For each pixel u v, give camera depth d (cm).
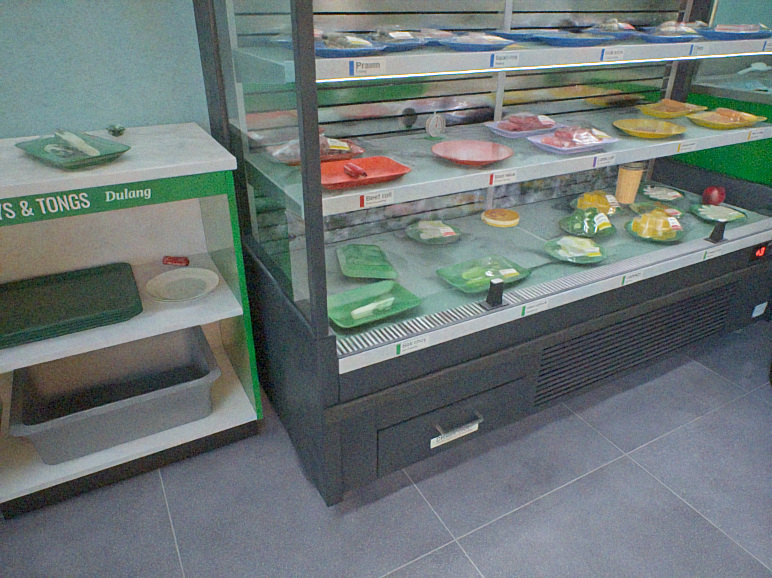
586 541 133.7
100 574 125.1
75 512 139.9
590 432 167.2
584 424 170.3
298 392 132.8
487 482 149.6
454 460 156.6
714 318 189.8
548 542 133.3
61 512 139.9
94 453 143.3
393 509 141.5
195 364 172.8
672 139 171.3
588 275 153.6
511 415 154.4
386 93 164.7
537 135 174.8
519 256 169.9
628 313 157.6
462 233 185.9
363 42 115.8
